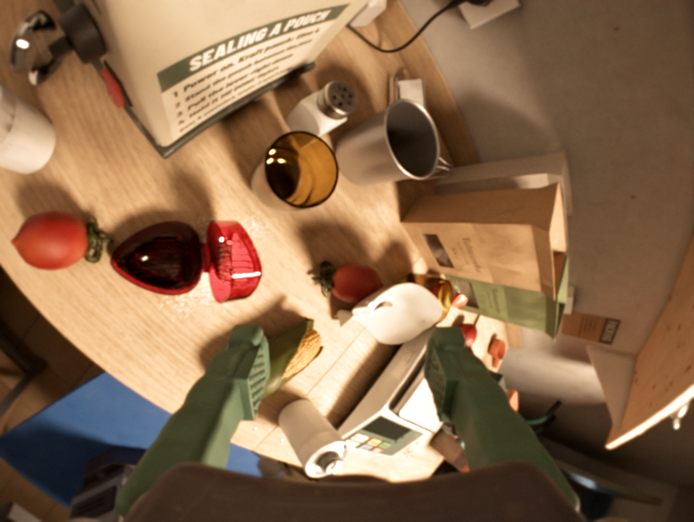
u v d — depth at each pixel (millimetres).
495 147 412
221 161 246
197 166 232
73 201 158
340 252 345
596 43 171
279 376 237
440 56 352
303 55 218
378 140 251
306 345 267
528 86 290
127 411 274
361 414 340
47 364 552
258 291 281
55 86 125
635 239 287
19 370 407
